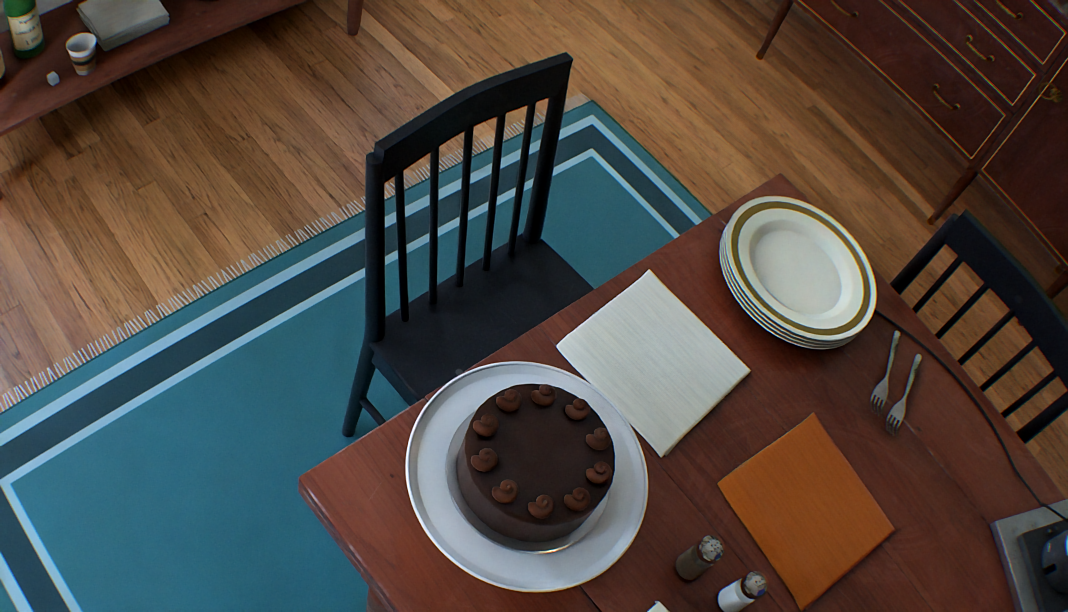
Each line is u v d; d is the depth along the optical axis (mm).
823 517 1163
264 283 2102
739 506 1153
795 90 2746
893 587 1130
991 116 2130
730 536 1137
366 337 1537
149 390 1936
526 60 2602
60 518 1772
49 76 2027
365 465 1119
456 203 2289
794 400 1251
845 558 1138
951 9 2055
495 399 990
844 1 2346
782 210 1365
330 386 2000
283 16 2567
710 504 1155
